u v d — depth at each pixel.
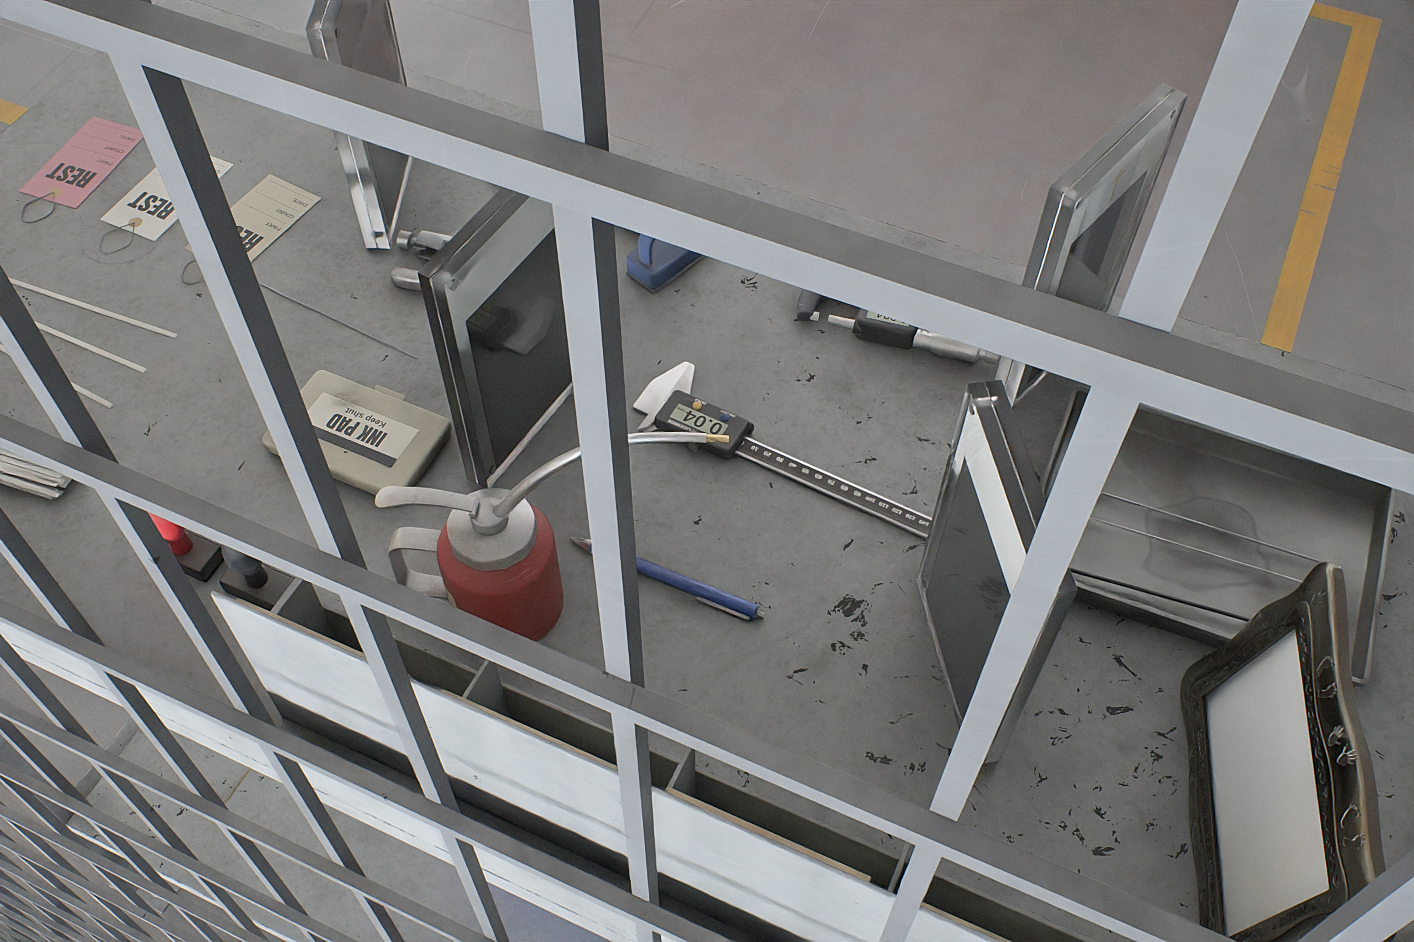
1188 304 2.281
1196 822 0.774
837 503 0.919
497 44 2.671
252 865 0.443
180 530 0.849
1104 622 0.867
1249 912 0.706
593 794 0.679
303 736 0.815
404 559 0.889
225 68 0.119
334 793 0.784
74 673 0.839
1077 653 0.853
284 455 0.186
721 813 0.634
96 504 0.912
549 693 0.833
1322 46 2.695
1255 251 2.356
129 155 1.116
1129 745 0.817
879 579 0.884
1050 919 0.755
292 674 0.744
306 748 0.295
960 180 2.455
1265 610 0.760
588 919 0.754
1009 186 2.447
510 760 0.695
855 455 0.943
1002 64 2.651
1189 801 0.789
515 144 0.112
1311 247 2.364
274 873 0.456
